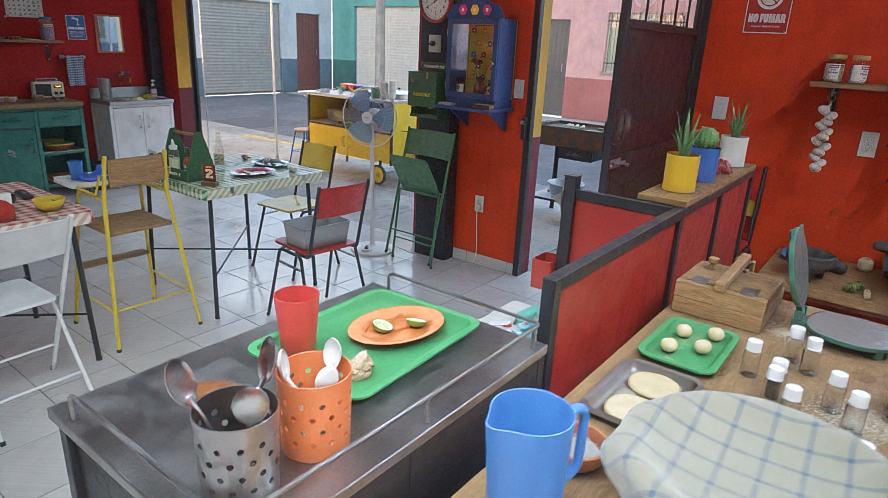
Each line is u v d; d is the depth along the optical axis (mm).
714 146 2069
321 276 4090
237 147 8541
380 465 845
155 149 6283
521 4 3774
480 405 1042
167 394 982
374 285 1455
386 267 4305
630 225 1906
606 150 2581
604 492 955
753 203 3148
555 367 1328
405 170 4228
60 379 2520
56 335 2710
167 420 916
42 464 2221
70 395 884
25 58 5543
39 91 5590
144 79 6428
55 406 937
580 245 2028
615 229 1940
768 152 3120
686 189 1912
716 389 1264
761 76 3063
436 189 4184
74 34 5810
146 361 2945
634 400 1182
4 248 2218
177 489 779
